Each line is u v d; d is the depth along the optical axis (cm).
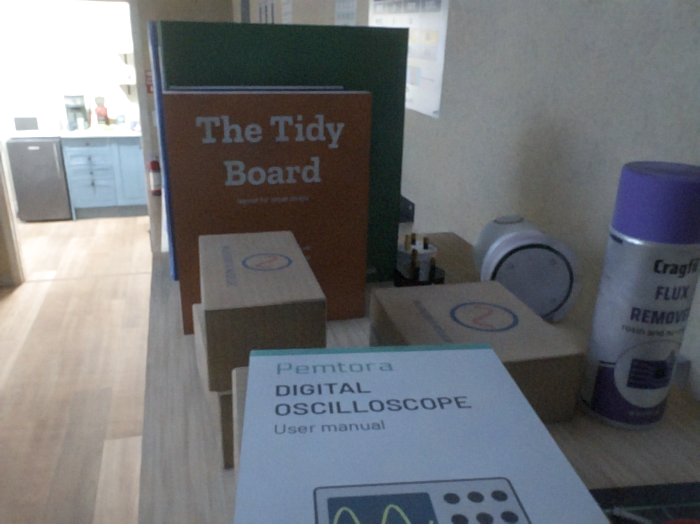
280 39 61.6
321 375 33.7
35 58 605.7
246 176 56.3
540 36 81.9
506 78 91.0
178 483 40.5
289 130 55.8
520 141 88.7
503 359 44.6
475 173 102.8
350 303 64.0
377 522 23.5
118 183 614.8
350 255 62.0
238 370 34.8
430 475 26.1
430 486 25.5
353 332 61.7
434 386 32.8
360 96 56.4
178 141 53.6
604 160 71.7
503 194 94.5
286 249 48.0
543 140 83.1
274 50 61.8
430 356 35.9
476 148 101.7
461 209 108.9
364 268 62.9
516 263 61.5
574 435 46.3
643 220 42.0
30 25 594.6
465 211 107.5
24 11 589.2
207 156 54.7
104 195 616.0
